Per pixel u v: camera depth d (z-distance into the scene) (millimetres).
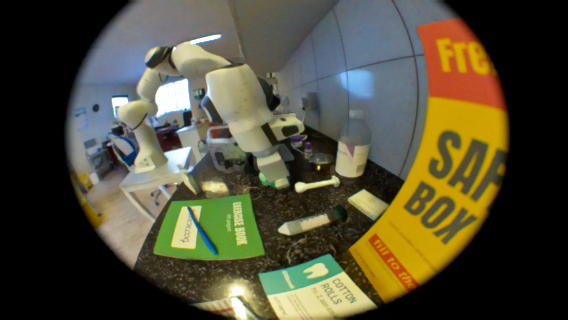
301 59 584
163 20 594
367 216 165
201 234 127
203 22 1083
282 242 139
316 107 538
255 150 215
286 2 193
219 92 162
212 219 173
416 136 147
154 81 308
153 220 298
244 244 128
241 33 363
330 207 208
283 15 267
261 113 200
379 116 228
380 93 210
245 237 142
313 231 157
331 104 418
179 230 126
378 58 180
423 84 113
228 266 83
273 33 400
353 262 82
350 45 238
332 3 184
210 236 133
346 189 254
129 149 1246
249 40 442
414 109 143
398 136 186
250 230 158
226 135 476
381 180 223
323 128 514
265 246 130
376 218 154
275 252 119
